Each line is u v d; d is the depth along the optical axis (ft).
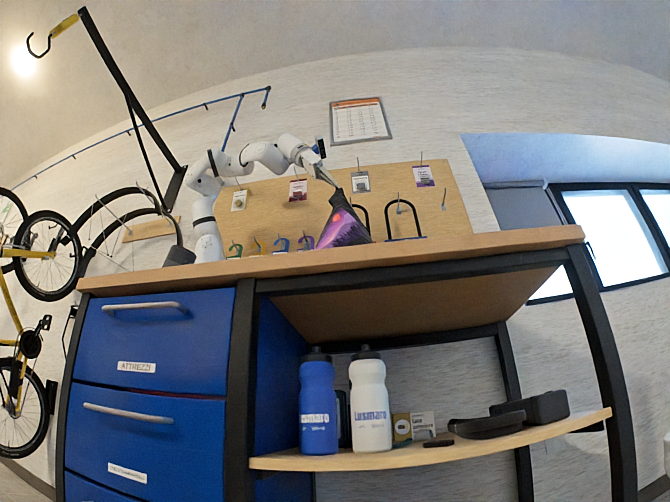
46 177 7.155
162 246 4.569
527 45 6.756
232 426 1.453
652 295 3.006
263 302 2.059
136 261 4.500
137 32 5.423
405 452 1.457
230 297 1.863
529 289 2.360
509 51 6.758
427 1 5.874
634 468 0.949
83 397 1.597
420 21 6.375
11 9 2.974
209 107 6.729
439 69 6.307
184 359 1.685
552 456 2.413
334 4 5.897
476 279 2.107
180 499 1.251
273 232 4.321
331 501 2.566
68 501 1.175
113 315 1.909
